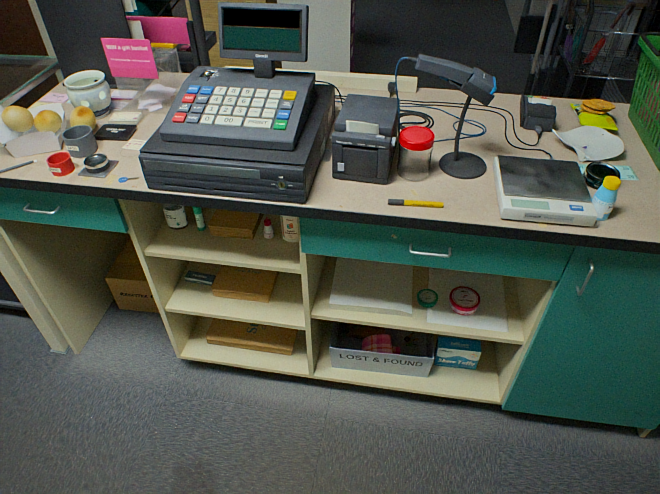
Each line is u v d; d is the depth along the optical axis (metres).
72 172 1.307
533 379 1.535
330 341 1.725
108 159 1.350
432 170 1.289
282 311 1.653
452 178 1.262
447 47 4.292
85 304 1.990
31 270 1.664
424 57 1.128
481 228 1.134
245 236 1.519
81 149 1.342
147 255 1.501
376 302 1.553
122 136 1.411
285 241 1.514
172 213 1.511
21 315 2.130
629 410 1.562
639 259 1.151
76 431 1.735
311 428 1.739
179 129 1.187
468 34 4.522
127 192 1.251
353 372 1.781
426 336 1.887
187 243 1.514
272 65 1.270
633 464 1.620
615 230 1.108
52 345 1.964
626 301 1.248
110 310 2.147
